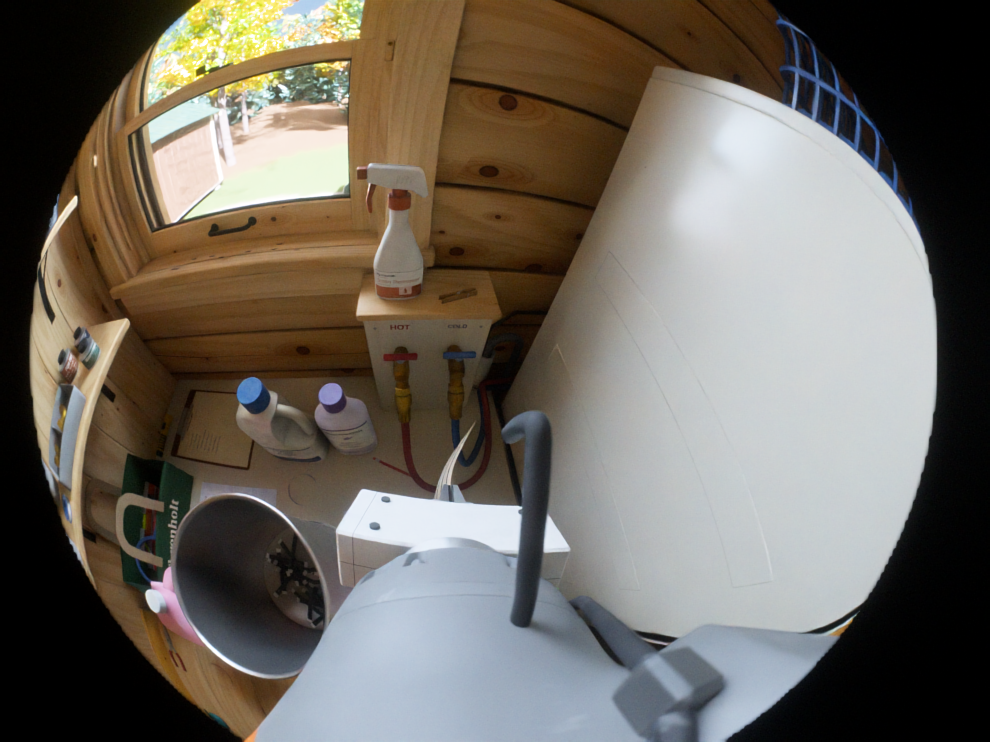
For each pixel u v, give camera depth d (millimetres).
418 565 79
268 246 425
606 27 215
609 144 389
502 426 813
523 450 662
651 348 286
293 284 473
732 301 185
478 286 533
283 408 458
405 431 549
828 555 62
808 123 64
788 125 84
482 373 785
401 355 475
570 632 53
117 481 255
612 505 341
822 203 84
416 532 132
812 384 114
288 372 739
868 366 66
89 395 157
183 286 378
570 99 327
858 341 75
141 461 361
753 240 155
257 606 302
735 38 149
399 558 86
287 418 511
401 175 313
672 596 208
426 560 88
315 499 550
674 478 246
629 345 323
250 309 511
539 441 55
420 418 743
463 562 81
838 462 83
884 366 51
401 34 197
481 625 50
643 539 275
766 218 138
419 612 54
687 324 237
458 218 472
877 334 58
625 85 291
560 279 658
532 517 52
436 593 62
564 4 193
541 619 56
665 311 264
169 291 369
